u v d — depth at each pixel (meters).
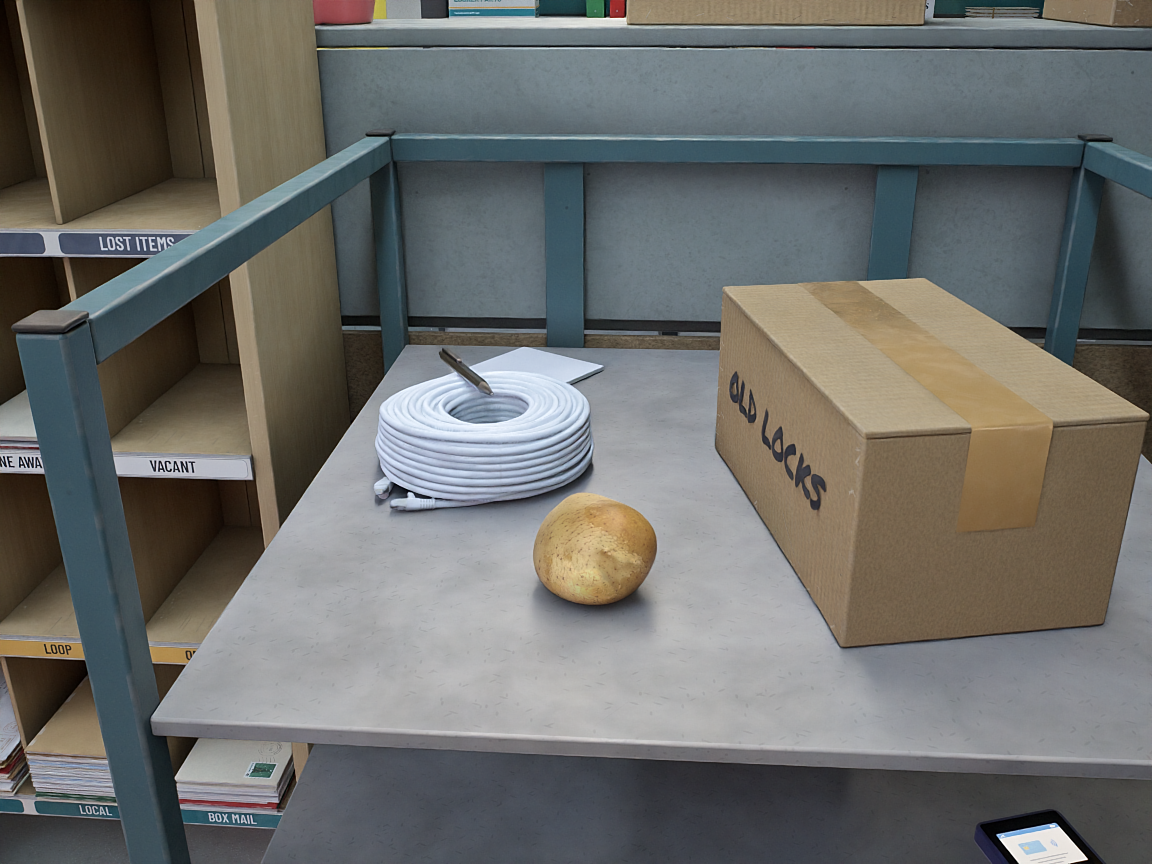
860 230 1.123
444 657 0.636
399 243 1.131
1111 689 0.603
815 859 0.760
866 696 0.599
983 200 1.102
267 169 0.950
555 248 1.120
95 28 0.964
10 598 1.113
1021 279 1.130
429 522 0.792
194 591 1.153
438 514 0.804
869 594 0.627
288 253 1.010
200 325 1.194
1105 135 1.041
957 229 1.115
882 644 0.645
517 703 0.595
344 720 0.582
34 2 0.868
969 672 0.619
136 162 1.048
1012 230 1.111
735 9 1.086
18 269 1.114
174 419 1.057
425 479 0.804
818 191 1.111
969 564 0.627
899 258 1.096
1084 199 1.052
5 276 1.091
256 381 0.950
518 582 0.714
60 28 0.907
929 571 0.625
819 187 1.110
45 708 1.183
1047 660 0.629
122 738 0.581
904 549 0.617
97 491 0.525
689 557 0.743
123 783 0.593
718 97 1.083
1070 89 1.054
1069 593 0.646
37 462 0.993
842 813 0.801
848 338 0.734
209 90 0.856
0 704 1.223
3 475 1.097
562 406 0.849
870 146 1.048
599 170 1.120
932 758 0.555
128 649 0.561
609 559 0.661
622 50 1.072
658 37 1.086
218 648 0.645
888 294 0.833
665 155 1.066
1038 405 0.620
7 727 1.185
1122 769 0.549
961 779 0.834
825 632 0.657
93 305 0.534
